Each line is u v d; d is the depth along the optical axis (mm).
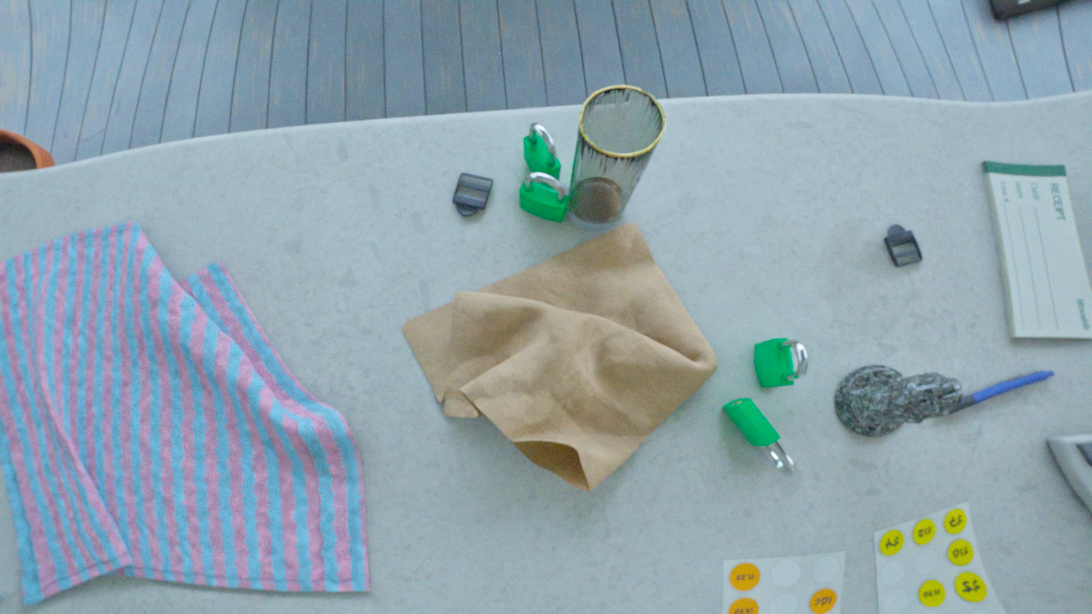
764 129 527
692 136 526
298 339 490
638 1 1406
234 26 1407
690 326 479
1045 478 457
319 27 1399
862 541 451
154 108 1360
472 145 526
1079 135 528
